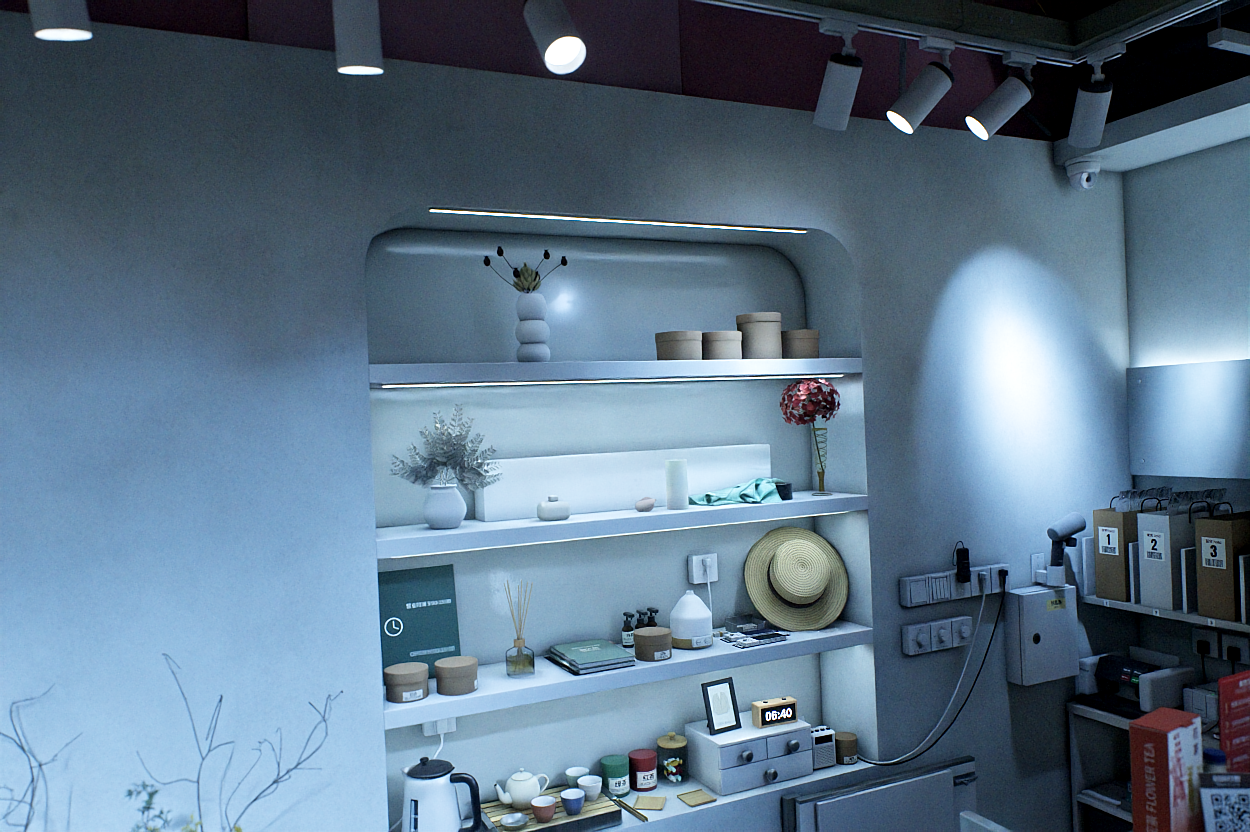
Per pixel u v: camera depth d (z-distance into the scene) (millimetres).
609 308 2765
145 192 2002
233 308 2074
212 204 2058
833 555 2955
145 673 1989
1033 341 3134
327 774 2145
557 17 1793
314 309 2147
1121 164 3218
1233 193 2983
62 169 1937
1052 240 3179
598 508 2635
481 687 2367
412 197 2248
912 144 2920
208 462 2048
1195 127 2808
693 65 2724
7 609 1885
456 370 2286
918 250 2924
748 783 2677
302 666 2125
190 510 2031
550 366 2391
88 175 1957
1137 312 3302
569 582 2699
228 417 2066
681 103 2568
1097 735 3186
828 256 2890
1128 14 2328
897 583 2870
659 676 2512
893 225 2883
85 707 1941
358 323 2189
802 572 2828
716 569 2868
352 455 2179
